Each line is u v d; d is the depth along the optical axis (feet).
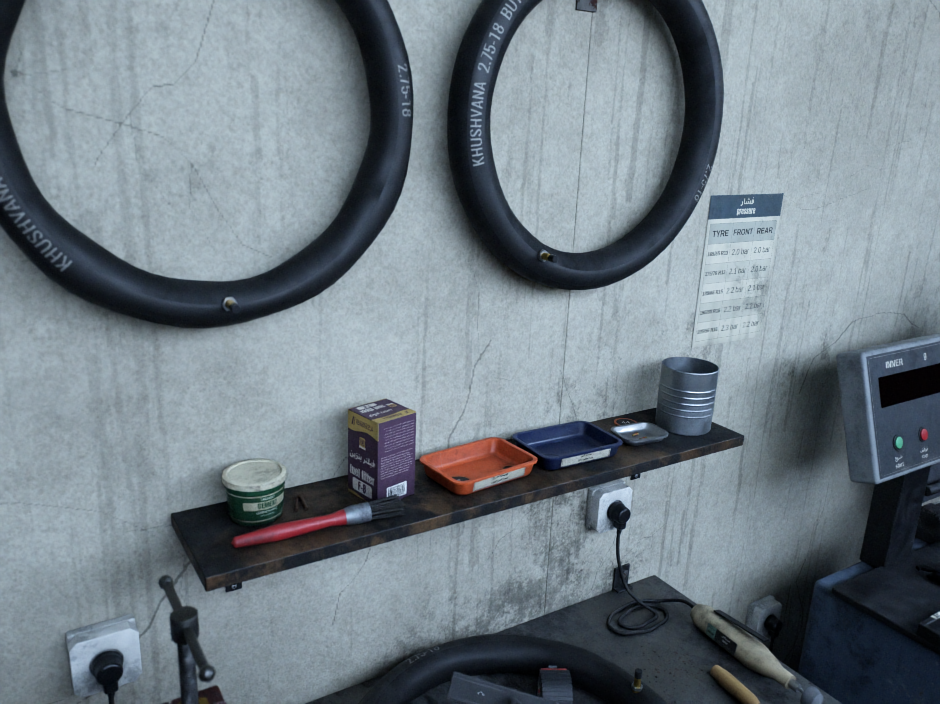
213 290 3.171
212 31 3.127
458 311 4.106
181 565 3.667
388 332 3.918
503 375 4.381
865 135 5.523
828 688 5.552
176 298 3.074
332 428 3.896
